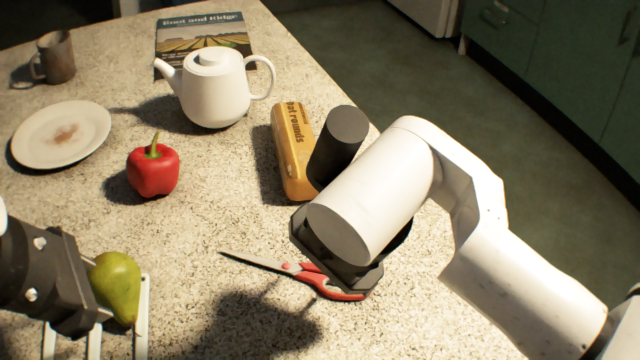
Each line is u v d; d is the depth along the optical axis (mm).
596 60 1878
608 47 1796
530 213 1886
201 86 858
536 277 367
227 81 862
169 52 1126
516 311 366
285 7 2977
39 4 3112
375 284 584
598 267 1700
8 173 826
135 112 966
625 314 347
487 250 376
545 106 2319
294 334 647
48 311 454
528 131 2269
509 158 2117
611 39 1768
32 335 605
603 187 2021
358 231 380
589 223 1861
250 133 934
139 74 1065
